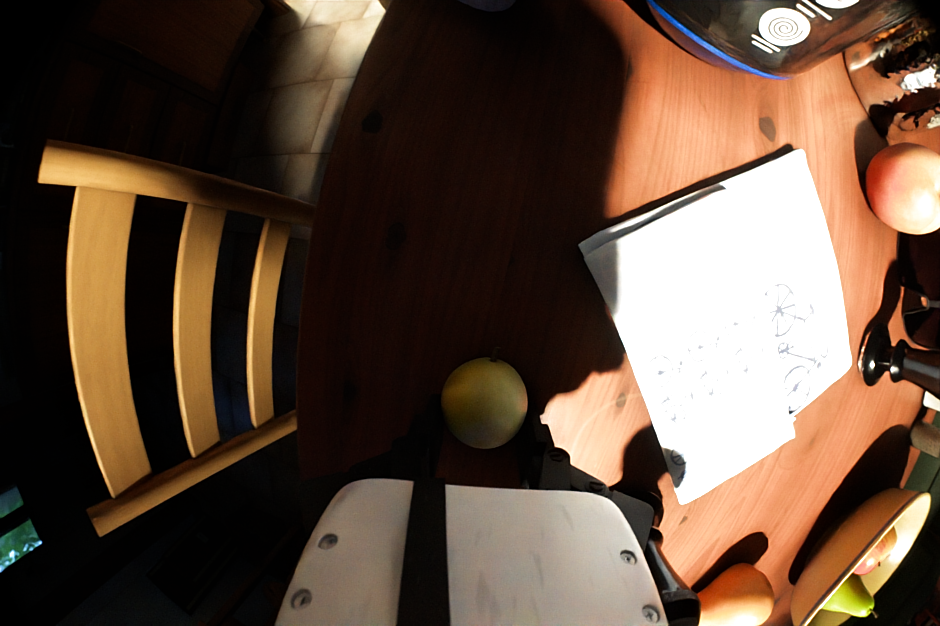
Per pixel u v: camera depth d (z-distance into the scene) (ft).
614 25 0.398
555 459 0.397
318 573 0.173
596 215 0.498
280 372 3.379
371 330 0.576
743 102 0.403
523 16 0.412
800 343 0.478
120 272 0.463
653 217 0.459
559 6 0.398
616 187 0.484
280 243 1.073
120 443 0.513
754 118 0.409
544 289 0.534
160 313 2.442
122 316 0.503
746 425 0.498
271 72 2.538
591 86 0.442
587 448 0.589
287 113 2.679
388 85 0.469
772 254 0.446
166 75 1.316
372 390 0.602
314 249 0.552
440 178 0.506
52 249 0.872
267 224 0.963
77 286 0.330
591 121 0.460
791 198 0.407
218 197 0.675
